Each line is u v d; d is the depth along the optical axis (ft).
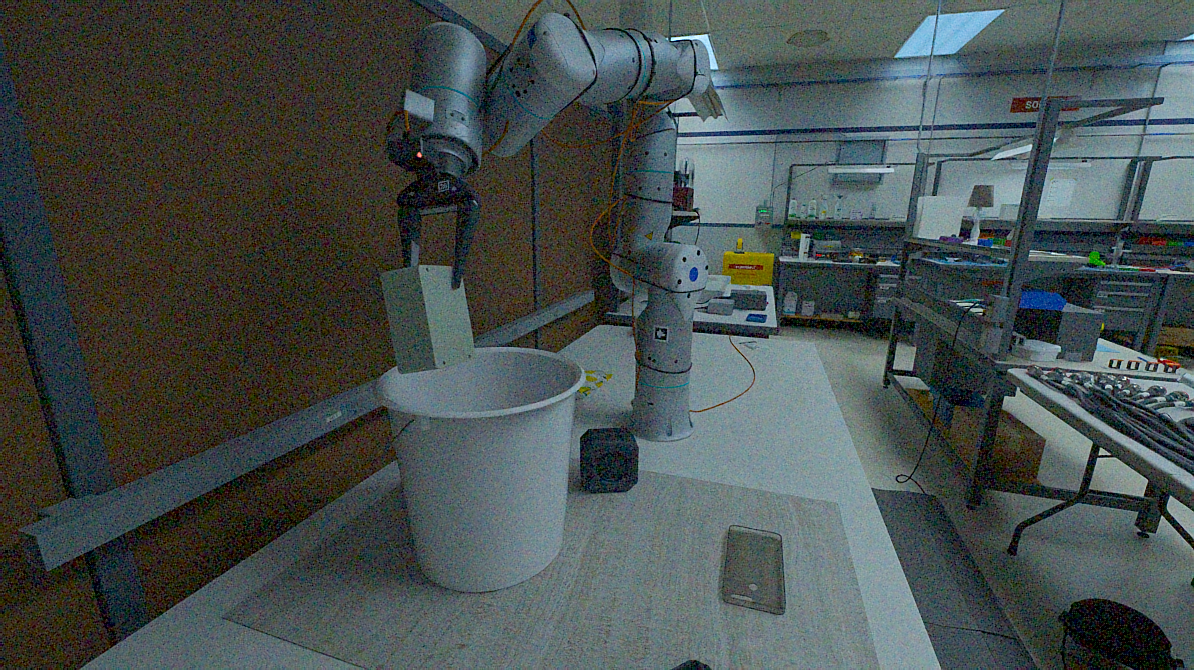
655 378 3.414
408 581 2.108
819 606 2.008
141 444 2.015
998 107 16.645
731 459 3.227
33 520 1.720
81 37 1.733
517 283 5.068
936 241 9.663
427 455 1.860
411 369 1.803
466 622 1.902
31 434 1.697
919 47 16.025
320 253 2.766
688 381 3.529
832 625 1.915
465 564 1.999
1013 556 6.468
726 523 2.542
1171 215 15.699
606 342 6.094
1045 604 5.662
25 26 1.599
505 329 4.467
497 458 1.867
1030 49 16.048
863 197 18.469
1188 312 16.353
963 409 8.390
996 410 7.061
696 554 2.306
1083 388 5.858
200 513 2.261
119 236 1.888
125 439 1.961
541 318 5.200
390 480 2.908
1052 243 17.048
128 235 1.914
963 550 6.471
